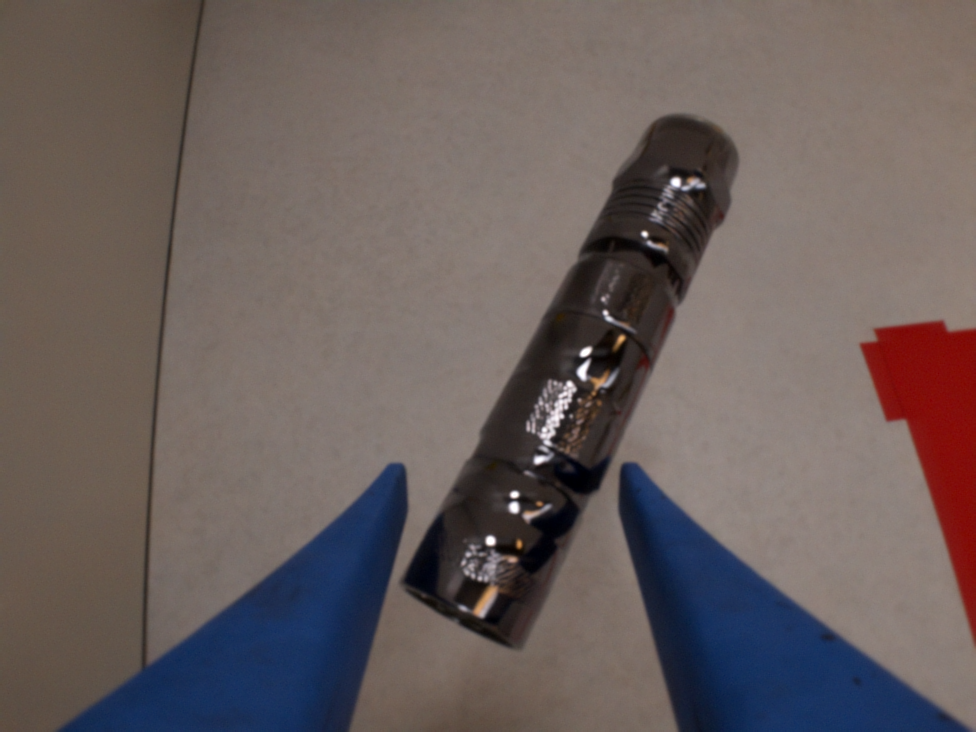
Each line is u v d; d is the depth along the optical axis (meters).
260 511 0.244
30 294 0.185
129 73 0.261
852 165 0.303
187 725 0.064
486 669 0.222
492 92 0.322
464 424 0.256
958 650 0.218
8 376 0.171
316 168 0.306
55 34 0.205
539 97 0.321
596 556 0.236
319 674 0.076
